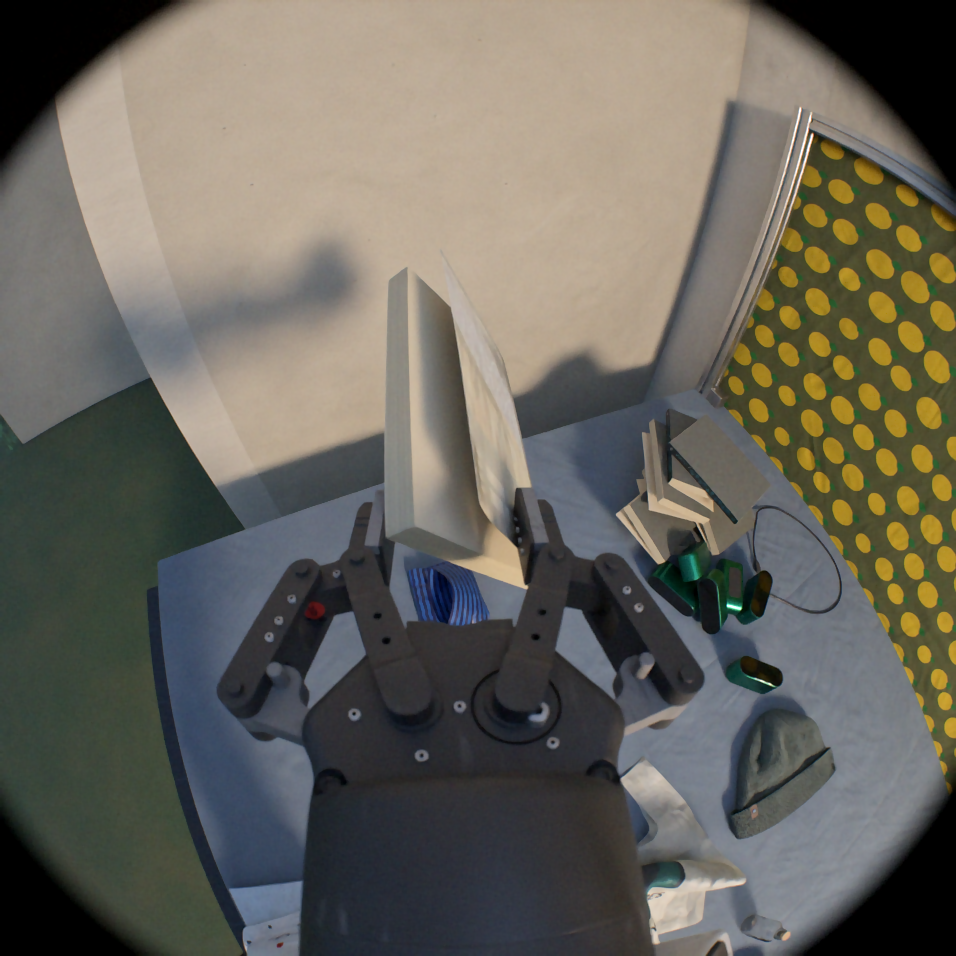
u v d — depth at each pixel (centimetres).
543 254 75.5
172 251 46.4
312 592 12.8
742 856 36.1
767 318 70.5
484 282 76.5
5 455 178.8
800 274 57.8
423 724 9.1
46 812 67.1
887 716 44.5
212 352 63.7
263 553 66.2
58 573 134.5
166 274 48.7
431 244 65.9
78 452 179.9
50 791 74.2
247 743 47.7
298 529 69.3
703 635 59.2
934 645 42.0
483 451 16.3
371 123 44.5
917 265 32.1
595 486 76.4
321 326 70.3
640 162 62.5
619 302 93.1
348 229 57.9
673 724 51.0
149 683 114.7
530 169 59.3
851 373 55.2
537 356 98.1
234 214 47.3
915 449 44.9
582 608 14.4
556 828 5.3
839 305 52.2
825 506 70.0
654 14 33.1
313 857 5.4
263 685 9.9
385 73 38.2
